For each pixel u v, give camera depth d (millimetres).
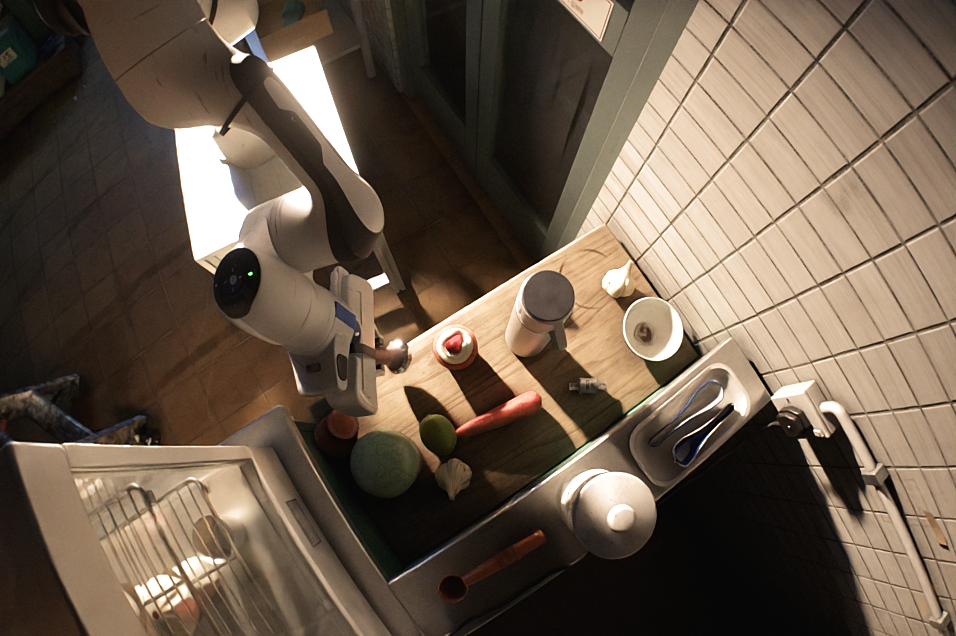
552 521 646
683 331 919
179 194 1601
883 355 488
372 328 677
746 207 586
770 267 605
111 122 1648
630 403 843
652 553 1472
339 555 601
